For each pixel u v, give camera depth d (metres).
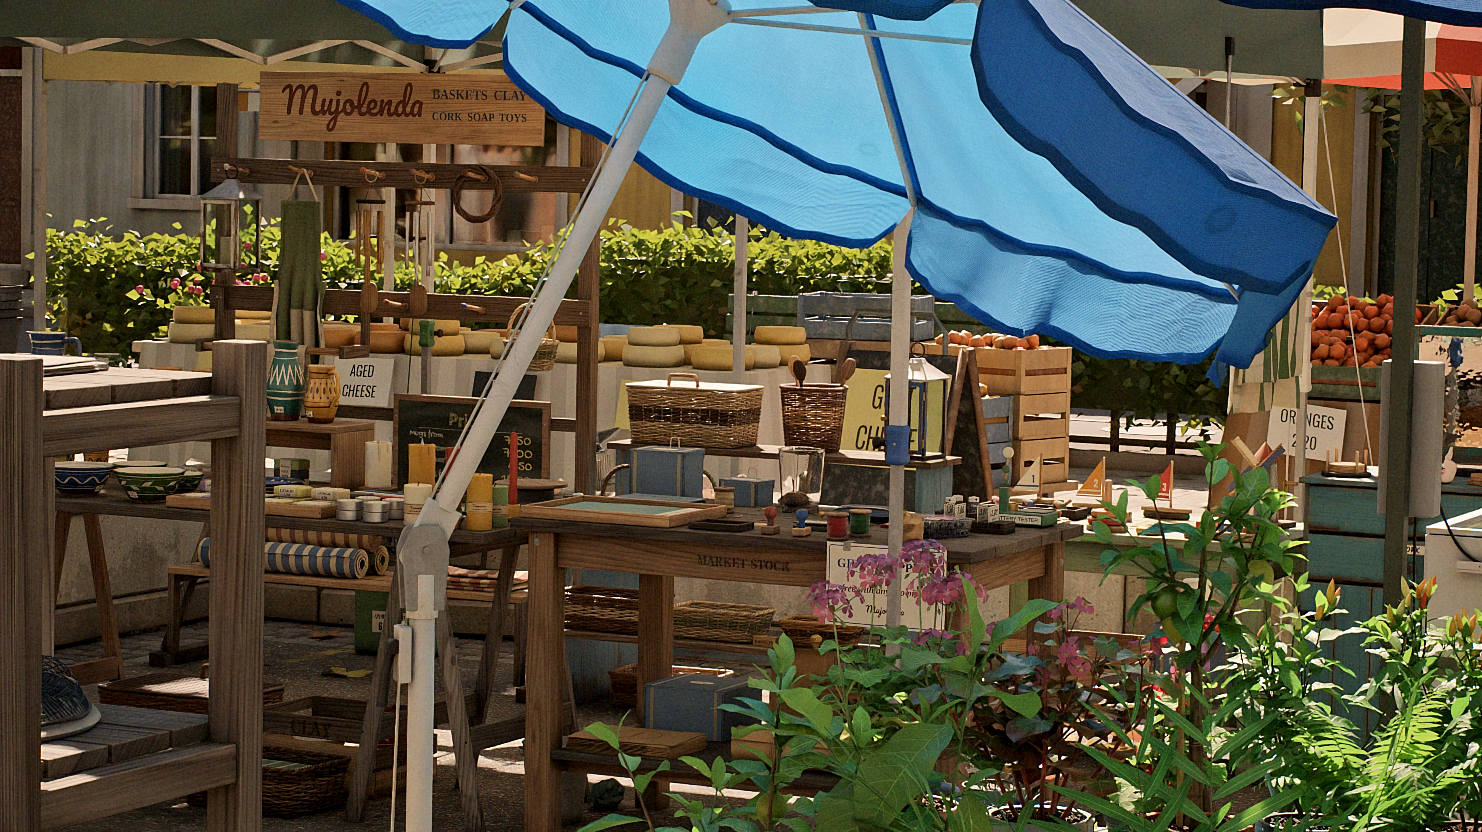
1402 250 7.558
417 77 11.265
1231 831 4.308
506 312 11.170
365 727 8.900
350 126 11.383
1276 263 4.108
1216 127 4.206
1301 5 3.681
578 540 8.584
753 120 5.270
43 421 2.825
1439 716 4.532
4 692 2.808
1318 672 4.472
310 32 8.463
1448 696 4.441
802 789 8.417
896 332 7.860
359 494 9.096
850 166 5.279
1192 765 4.340
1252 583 4.361
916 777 4.007
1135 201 3.946
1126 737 4.285
